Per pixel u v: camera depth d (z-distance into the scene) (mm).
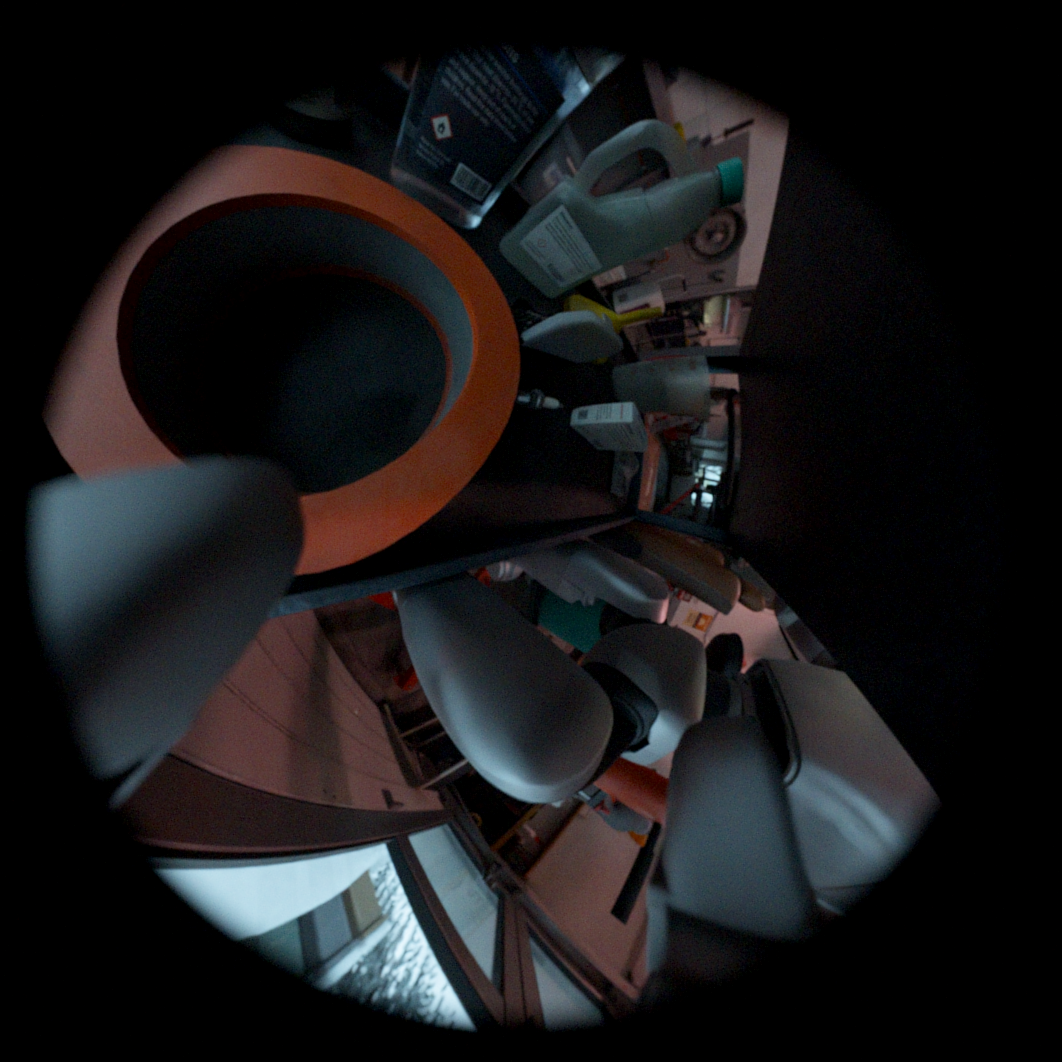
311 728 117
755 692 73
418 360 92
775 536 113
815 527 51
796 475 75
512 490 196
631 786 131
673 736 62
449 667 82
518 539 187
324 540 57
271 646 127
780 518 106
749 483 205
